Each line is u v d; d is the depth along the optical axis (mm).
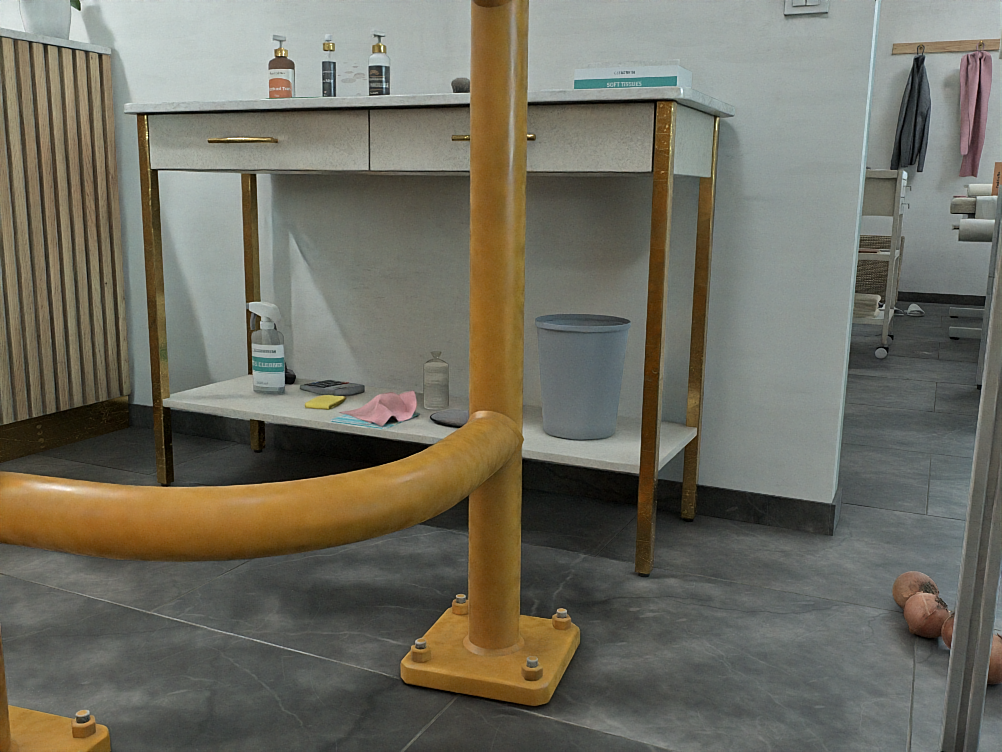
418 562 1875
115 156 2721
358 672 1445
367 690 1393
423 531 2046
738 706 1366
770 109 1973
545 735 1285
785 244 2006
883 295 6490
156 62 2635
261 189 2557
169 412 2299
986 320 3607
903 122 6463
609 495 2266
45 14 2522
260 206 2568
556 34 2139
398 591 1739
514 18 1270
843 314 1981
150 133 2148
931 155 6522
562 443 1932
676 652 1524
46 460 2527
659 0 2031
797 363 2038
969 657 850
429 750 1247
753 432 2103
